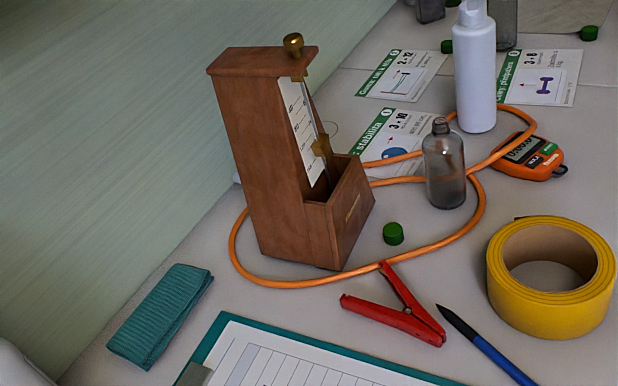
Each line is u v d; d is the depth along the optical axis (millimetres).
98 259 570
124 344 547
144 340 546
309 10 814
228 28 672
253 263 608
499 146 625
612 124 632
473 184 609
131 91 566
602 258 440
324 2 845
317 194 554
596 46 763
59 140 506
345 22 911
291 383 477
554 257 504
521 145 615
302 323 528
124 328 563
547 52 781
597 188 564
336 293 545
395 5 1043
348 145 733
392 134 725
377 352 483
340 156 571
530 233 489
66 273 540
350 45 940
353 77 871
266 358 503
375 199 637
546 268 505
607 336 441
